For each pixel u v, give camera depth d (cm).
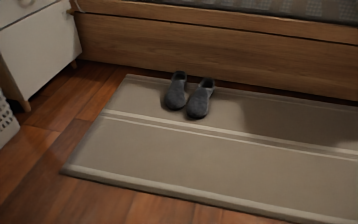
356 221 73.6
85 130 100.3
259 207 76.5
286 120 107.9
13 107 109.7
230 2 107.5
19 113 106.8
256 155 92.4
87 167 85.7
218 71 126.3
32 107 110.1
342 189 82.1
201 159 90.2
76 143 94.9
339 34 100.8
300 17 105.5
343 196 80.0
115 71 135.1
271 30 106.3
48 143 94.3
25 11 91.0
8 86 94.7
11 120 99.7
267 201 78.1
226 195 79.3
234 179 84.0
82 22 125.0
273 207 76.6
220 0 108.2
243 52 116.2
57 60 113.6
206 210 76.0
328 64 110.4
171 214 74.7
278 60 114.8
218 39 114.7
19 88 94.8
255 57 116.5
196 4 111.9
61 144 94.2
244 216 74.9
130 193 79.5
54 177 82.9
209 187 81.4
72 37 121.3
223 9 110.9
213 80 120.1
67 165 86.2
